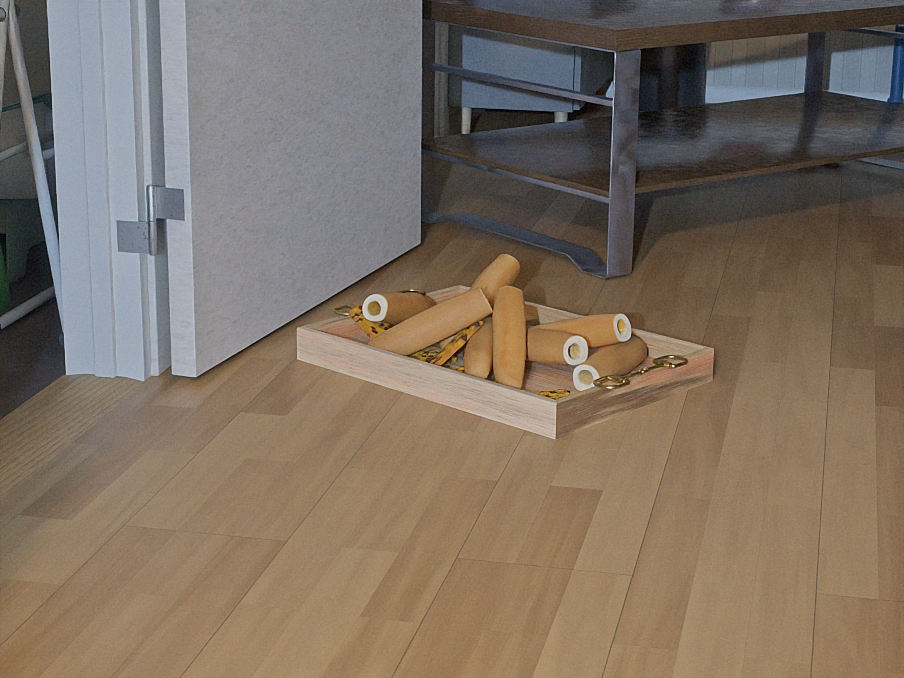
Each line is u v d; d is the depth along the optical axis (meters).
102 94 2.513
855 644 1.837
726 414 2.522
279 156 2.796
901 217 3.736
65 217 2.588
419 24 3.288
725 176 3.327
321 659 1.791
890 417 2.517
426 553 2.046
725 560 2.036
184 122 2.511
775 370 2.720
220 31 2.568
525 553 2.049
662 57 4.902
